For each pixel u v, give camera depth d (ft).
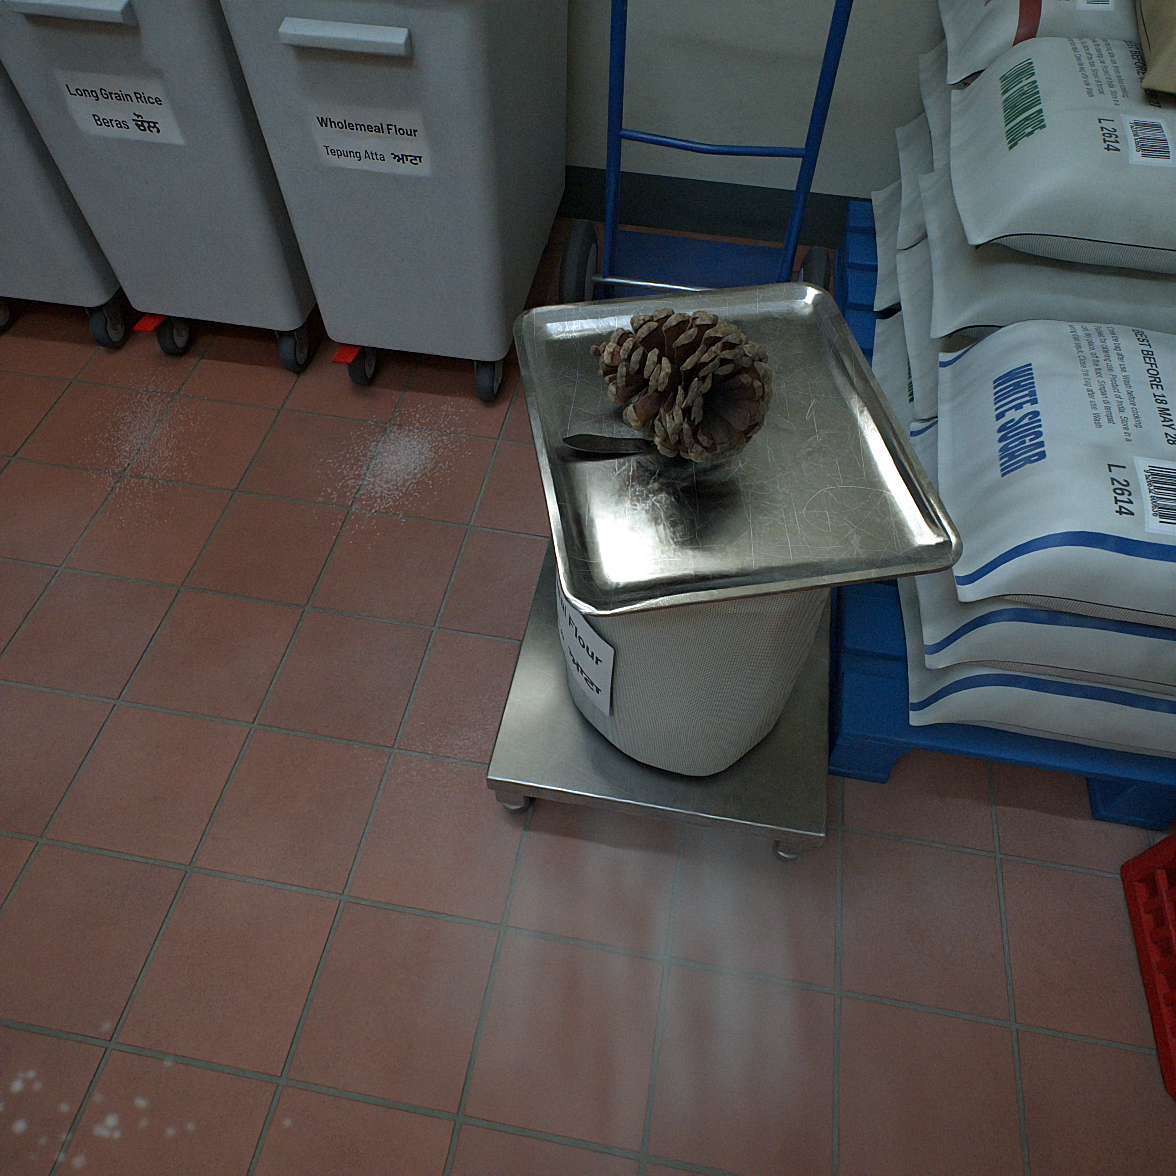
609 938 3.438
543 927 3.458
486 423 5.101
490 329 4.676
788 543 2.371
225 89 3.907
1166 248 3.098
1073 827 3.736
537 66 4.493
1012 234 3.396
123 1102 3.087
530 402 2.605
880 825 3.725
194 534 4.583
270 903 3.494
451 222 4.176
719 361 2.209
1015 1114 3.113
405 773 3.825
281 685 4.069
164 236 4.585
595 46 5.389
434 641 4.224
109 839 3.633
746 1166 3.008
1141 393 2.886
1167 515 2.592
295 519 4.654
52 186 4.539
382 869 3.580
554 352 2.814
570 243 5.081
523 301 5.095
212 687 4.057
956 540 2.324
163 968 3.346
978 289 3.465
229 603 4.332
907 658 3.615
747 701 2.937
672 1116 3.091
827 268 4.981
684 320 2.331
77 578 4.404
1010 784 3.845
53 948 3.381
